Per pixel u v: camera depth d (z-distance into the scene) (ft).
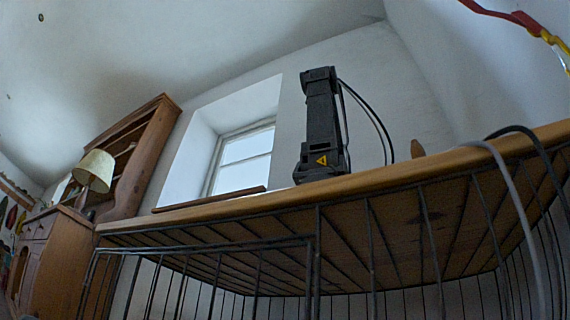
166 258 1.690
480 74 1.459
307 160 1.508
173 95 7.054
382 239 1.096
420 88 3.361
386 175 0.737
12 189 11.009
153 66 6.238
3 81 6.027
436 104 3.070
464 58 1.660
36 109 7.478
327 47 5.246
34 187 12.792
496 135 0.615
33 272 2.747
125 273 3.998
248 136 6.705
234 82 6.324
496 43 1.071
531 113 0.925
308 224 0.997
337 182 0.807
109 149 6.793
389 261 1.371
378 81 3.856
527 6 0.624
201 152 6.357
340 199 0.808
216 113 6.524
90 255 3.628
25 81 6.269
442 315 0.482
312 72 1.874
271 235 1.117
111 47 5.679
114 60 6.022
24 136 8.940
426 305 1.881
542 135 0.531
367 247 1.184
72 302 2.999
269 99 6.071
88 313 3.192
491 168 0.617
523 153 0.576
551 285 0.712
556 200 0.788
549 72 0.662
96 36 5.353
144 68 6.283
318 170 1.219
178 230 1.181
